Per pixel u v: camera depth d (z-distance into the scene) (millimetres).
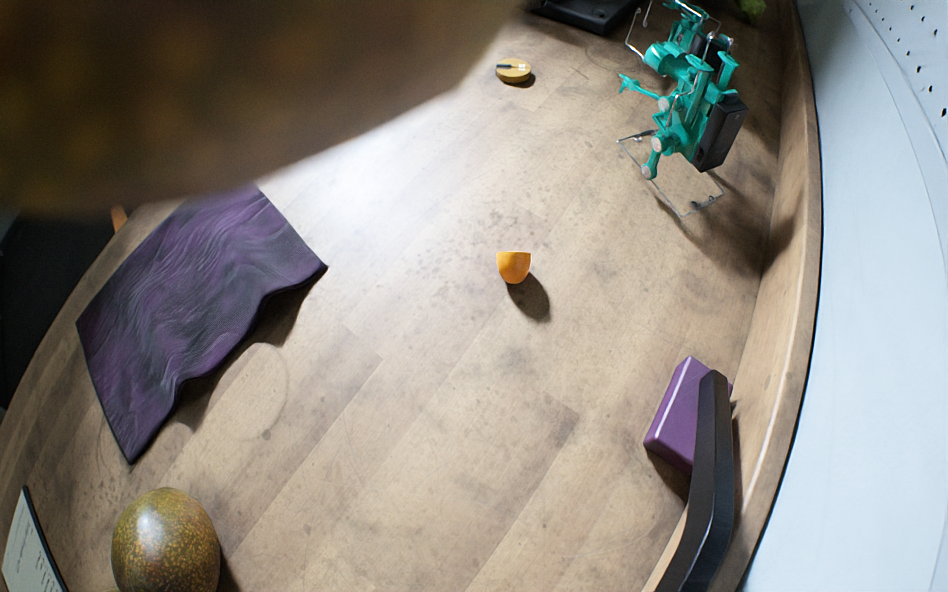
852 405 110
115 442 228
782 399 155
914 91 84
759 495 135
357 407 242
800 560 93
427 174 333
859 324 127
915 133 82
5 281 1609
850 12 169
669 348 247
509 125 359
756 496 136
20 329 1371
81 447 223
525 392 241
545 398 238
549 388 241
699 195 309
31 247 1727
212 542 171
